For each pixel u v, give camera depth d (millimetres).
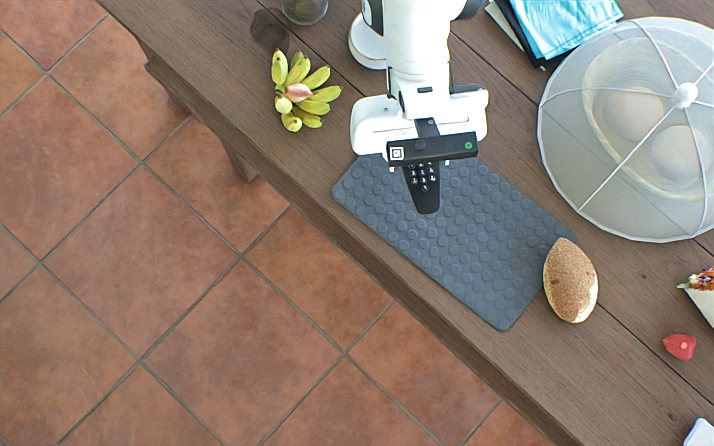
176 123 2396
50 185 2363
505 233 1572
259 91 1625
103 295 2307
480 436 2242
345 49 1641
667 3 1659
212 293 2309
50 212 2349
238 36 1645
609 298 1555
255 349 2282
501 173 1597
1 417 2248
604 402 1520
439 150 1353
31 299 2305
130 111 2402
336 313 2300
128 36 2443
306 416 2250
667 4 1659
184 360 2276
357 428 2245
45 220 2344
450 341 1838
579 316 1514
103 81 2418
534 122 1615
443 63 1374
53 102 2406
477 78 1631
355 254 1872
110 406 2254
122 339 2286
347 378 2269
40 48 2435
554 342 1539
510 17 1631
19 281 2314
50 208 2351
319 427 2245
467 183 1589
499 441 2240
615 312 1550
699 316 1549
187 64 1634
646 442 1508
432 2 1303
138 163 2374
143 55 2433
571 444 1800
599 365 1532
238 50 1640
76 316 2297
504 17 1639
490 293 1552
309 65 1580
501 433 2244
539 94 1625
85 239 2335
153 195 2358
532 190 1591
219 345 2284
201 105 1934
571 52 1626
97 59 2430
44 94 2411
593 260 1567
